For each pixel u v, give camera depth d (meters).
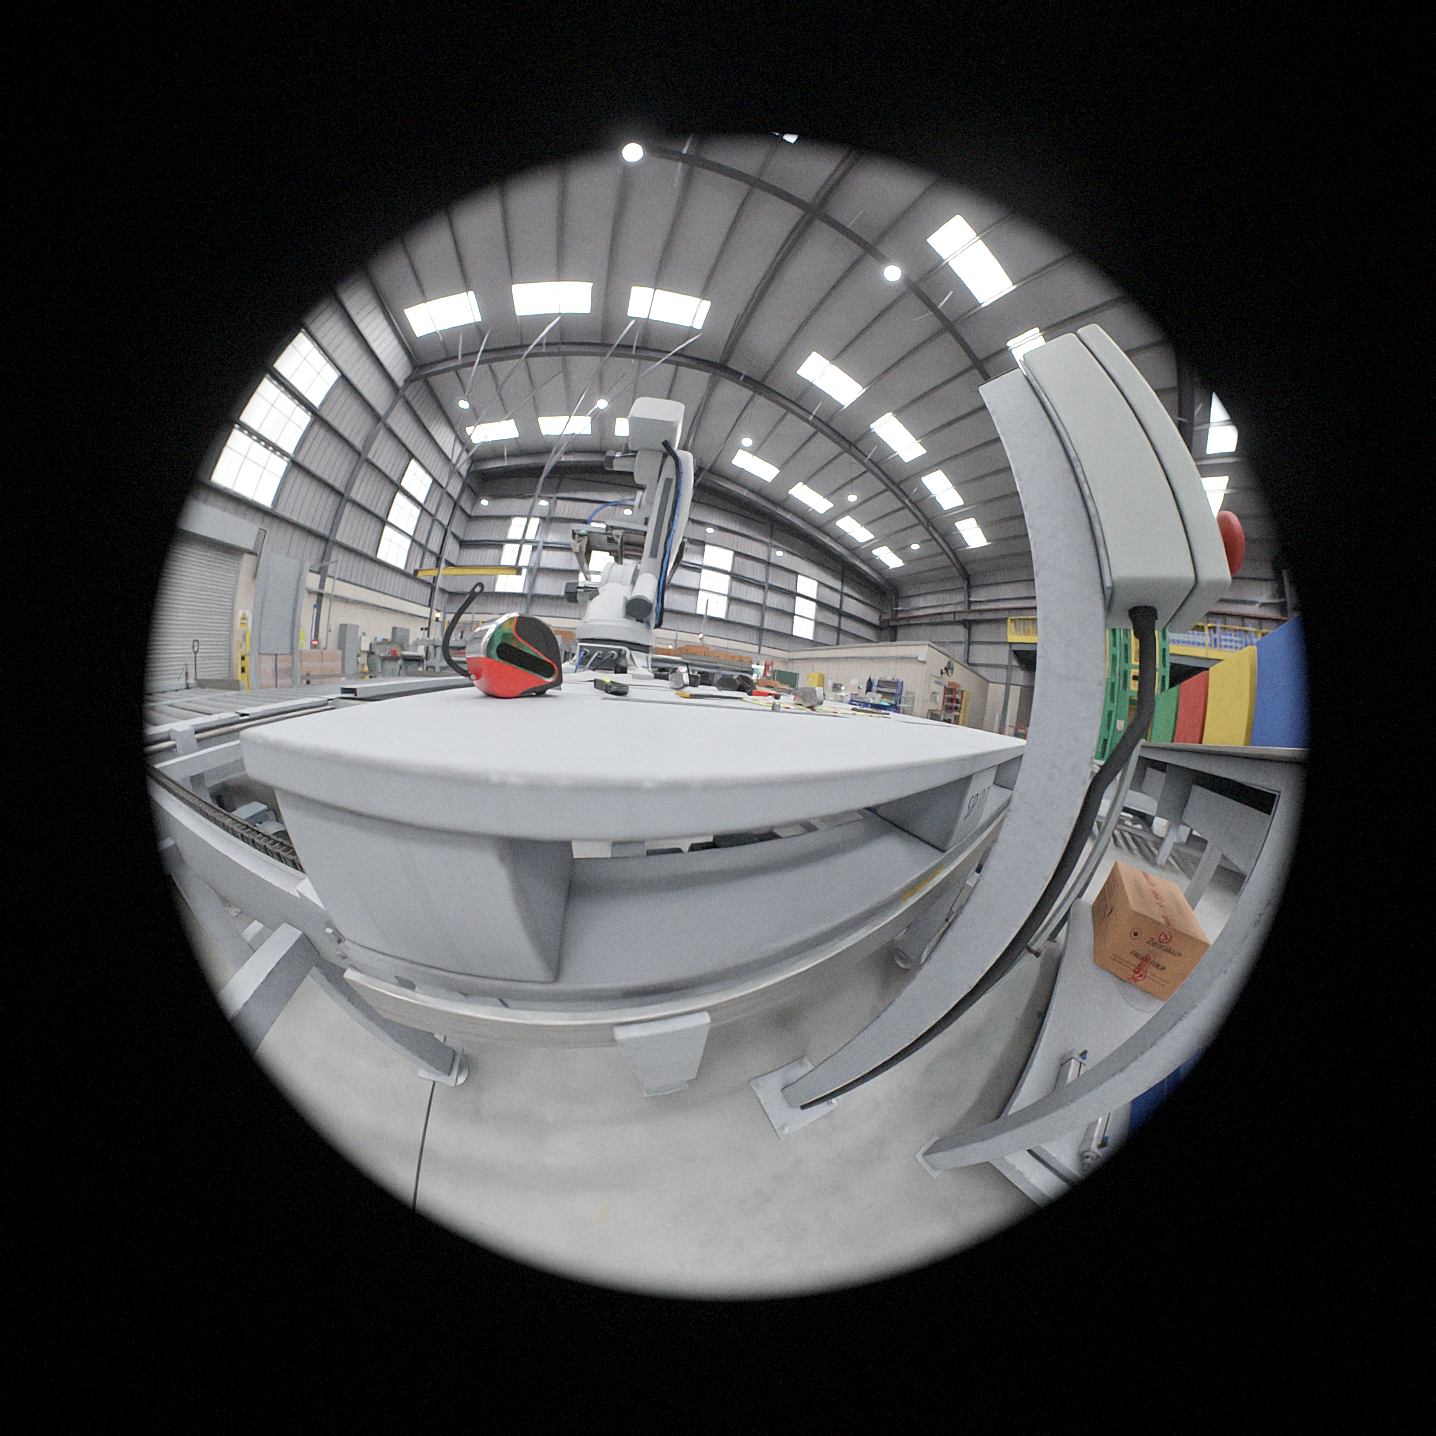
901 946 0.542
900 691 8.661
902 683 8.542
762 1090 0.218
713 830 0.080
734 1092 0.216
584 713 0.154
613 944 0.115
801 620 16.002
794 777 0.089
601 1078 0.202
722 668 3.667
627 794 0.068
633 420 1.282
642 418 1.281
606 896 0.152
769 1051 0.317
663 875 0.187
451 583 8.102
